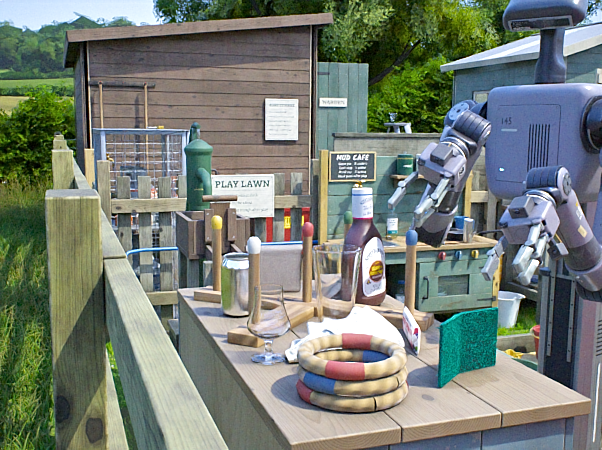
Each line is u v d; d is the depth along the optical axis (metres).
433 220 1.606
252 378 1.025
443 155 1.359
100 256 1.010
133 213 4.556
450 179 1.369
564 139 1.564
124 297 0.831
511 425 0.920
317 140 7.855
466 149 1.416
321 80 7.765
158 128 4.936
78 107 8.042
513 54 9.347
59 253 0.991
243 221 3.063
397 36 19.785
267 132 7.029
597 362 1.797
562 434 0.966
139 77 6.569
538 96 1.600
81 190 1.074
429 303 4.331
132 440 2.919
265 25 6.758
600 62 8.685
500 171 1.704
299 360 0.944
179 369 0.586
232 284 1.334
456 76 10.779
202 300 1.471
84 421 1.036
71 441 1.034
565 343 1.814
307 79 7.111
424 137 4.779
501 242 1.203
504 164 1.691
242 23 6.683
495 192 1.728
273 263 1.540
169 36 6.607
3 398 3.352
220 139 6.905
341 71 7.794
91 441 1.043
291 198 4.420
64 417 1.025
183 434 0.462
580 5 1.529
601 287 1.420
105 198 4.044
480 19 29.384
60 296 0.999
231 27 6.654
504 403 0.941
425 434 0.877
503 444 0.934
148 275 4.227
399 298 4.352
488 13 27.828
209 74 6.780
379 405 0.902
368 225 1.403
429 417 0.893
